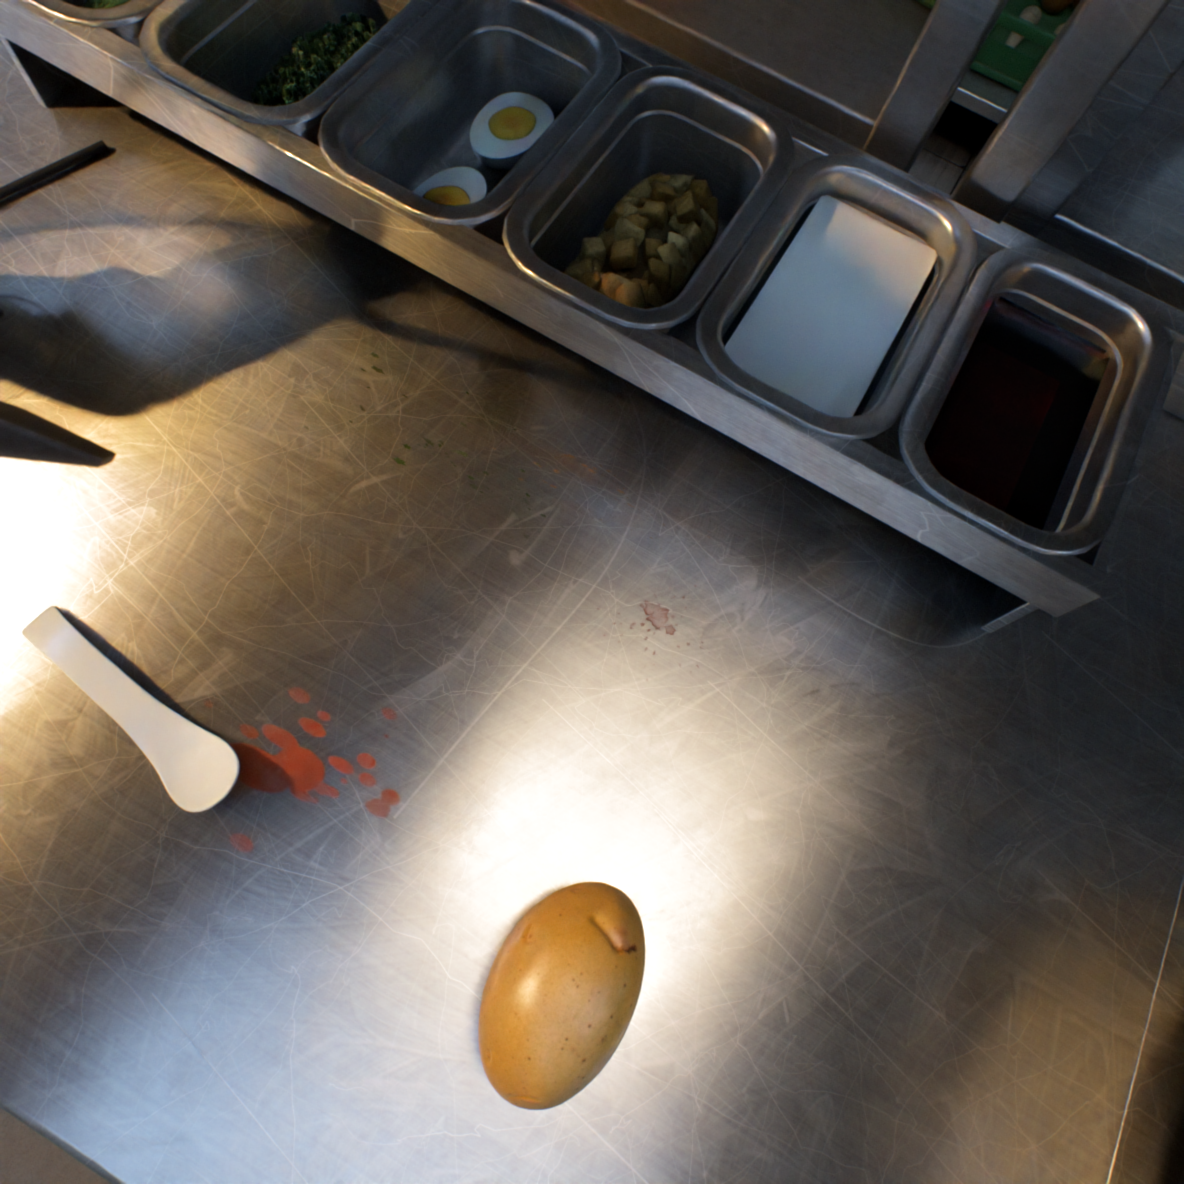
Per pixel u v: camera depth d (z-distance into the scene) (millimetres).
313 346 455
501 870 370
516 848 374
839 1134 348
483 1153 331
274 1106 329
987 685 428
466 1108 336
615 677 408
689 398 382
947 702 422
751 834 388
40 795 360
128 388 434
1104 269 484
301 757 377
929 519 364
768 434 373
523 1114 337
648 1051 351
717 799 392
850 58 499
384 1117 332
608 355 386
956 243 410
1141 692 437
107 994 336
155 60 392
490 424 450
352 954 351
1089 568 352
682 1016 357
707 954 367
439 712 392
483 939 359
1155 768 422
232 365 446
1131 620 452
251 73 458
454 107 465
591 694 403
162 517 411
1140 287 482
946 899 387
